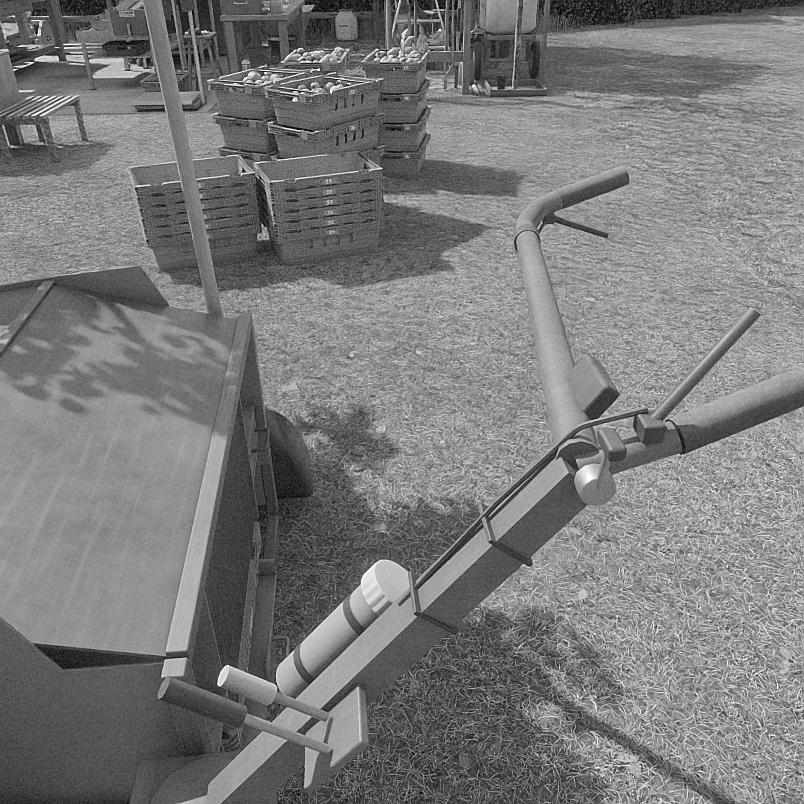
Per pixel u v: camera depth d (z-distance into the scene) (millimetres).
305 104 4058
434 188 5077
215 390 1501
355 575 2081
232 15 7225
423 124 5147
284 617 1950
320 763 787
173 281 3811
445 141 6166
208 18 10254
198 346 1627
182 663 948
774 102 7300
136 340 1580
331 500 2348
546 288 1021
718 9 14650
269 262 4036
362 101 4351
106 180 5386
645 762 1614
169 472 1258
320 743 774
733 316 3418
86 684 969
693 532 2217
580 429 695
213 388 1505
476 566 733
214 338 1674
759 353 3124
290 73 4640
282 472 2175
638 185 5124
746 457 2512
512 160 5664
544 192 4985
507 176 5297
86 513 1130
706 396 2848
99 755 1053
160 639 979
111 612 994
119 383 1434
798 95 7545
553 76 8688
